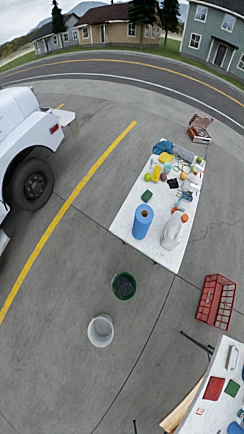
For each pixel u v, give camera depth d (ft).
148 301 4.615
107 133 8.454
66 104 10.917
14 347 3.600
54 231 5.695
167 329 4.172
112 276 4.992
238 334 3.754
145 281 4.911
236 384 1.537
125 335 4.133
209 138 7.984
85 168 7.143
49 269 5.031
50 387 3.128
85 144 8.010
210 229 5.721
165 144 4.069
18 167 4.320
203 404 1.499
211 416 1.321
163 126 8.952
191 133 8.219
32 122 3.882
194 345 3.838
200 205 6.236
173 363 3.627
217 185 6.802
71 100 11.276
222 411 1.321
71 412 2.759
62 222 5.869
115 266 5.143
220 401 1.452
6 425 1.879
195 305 4.461
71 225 5.813
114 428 2.546
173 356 3.740
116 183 6.703
